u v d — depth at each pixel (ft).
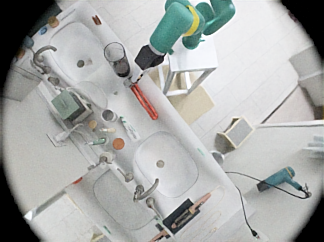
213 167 3.051
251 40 6.385
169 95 5.508
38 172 1.347
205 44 3.241
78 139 2.547
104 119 2.592
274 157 3.781
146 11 5.856
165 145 3.490
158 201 2.910
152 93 2.937
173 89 5.901
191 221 2.978
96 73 2.819
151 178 3.318
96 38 2.984
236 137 5.487
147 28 5.848
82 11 2.797
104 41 2.845
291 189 2.632
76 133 2.635
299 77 6.674
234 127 5.485
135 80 1.898
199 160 3.019
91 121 2.762
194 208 2.839
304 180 2.549
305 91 6.707
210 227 3.023
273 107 6.435
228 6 1.882
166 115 2.960
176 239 2.935
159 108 2.947
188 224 2.970
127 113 2.874
